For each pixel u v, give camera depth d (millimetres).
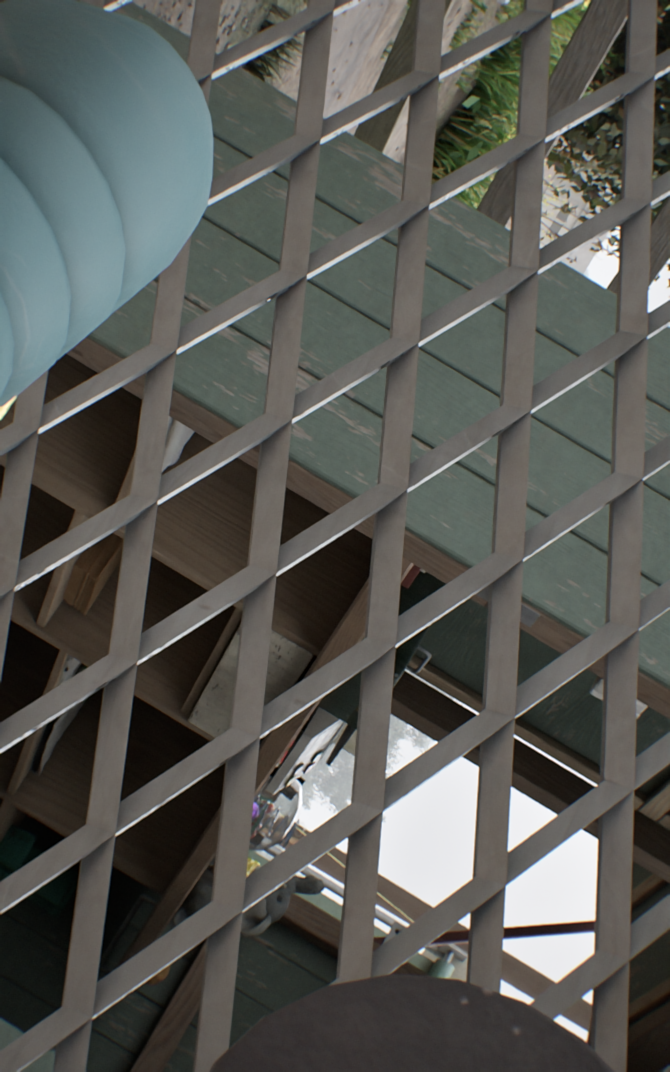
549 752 4854
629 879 417
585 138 14975
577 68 5322
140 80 118
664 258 5695
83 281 116
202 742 5401
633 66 495
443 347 3458
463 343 3469
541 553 3358
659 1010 5592
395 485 440
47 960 6022
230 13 5103
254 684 417
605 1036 407
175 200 120
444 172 12105
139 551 422
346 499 3346
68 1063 383
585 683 4596
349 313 3442
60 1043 385
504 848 414
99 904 394
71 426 3986
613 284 5866
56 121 114
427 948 9202
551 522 445
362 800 414
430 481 3362
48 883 5887
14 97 114
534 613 3341
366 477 3341
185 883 4999
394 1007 84
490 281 465
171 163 119
